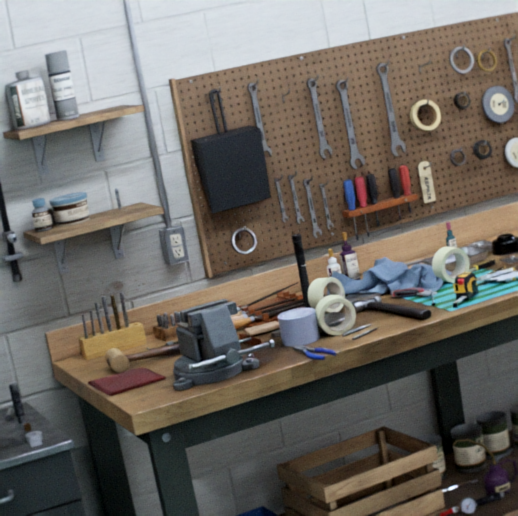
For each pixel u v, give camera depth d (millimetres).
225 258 4217
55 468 3577
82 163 4022
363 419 4516
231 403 3478
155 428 3399
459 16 4505
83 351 3997
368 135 4378
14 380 4009
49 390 4058
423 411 4612
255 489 4378
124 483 4111
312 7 4276
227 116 4168
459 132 4520
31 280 3995
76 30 3968
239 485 4352
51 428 3714
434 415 4632
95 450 4061
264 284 4288
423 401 4612
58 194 4001
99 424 4058
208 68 4154
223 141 4085
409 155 4449
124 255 4102
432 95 4461
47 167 3972
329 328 3736
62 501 3595
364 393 4507
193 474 4281
